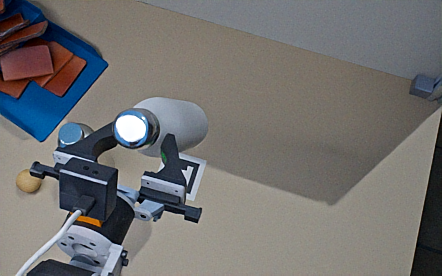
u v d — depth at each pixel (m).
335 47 1.099
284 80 1.120
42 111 1.085
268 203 1.021
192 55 1.141
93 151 0.494
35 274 0.382
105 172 0.387
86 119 1.084
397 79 1.122
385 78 1.123
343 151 1.061
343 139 1.071
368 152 1.061
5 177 1.038
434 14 0.896
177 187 0.455
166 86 1.113
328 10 0.985
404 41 0.998
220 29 1.165
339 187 1.034
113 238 0.423
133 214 0.455
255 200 1.023
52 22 1.118
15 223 1.004
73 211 0.373
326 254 0.986
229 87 1.113
